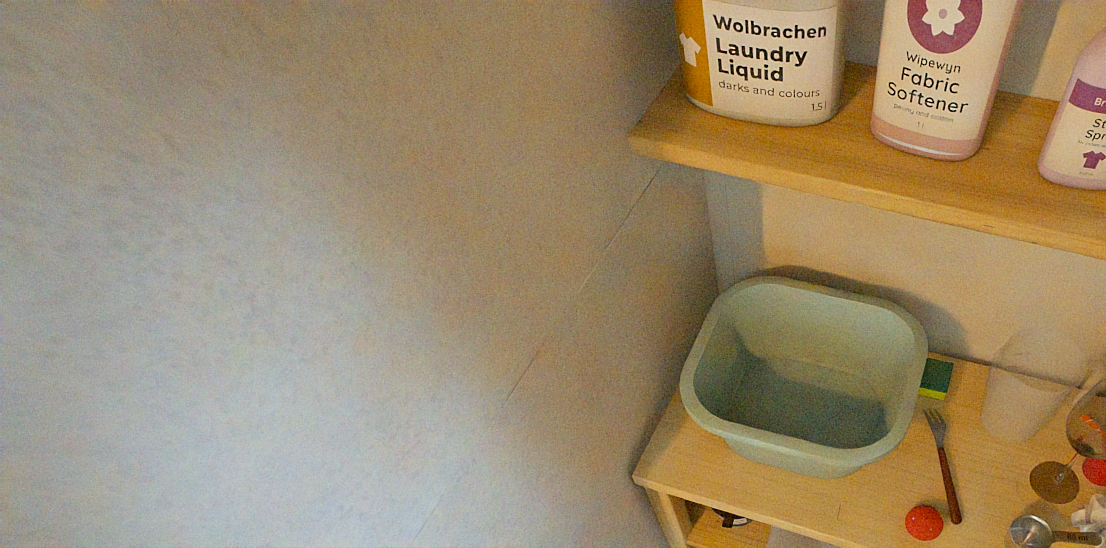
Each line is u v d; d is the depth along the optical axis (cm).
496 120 49.2
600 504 87.9
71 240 30.8
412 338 47.4
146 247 32.3
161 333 33.3
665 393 99.2
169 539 36.2
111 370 32.4
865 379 98.8
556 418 70.3
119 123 31.3
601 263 70.1
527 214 55.8
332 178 38.4
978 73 54.2
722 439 94.0
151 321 32.9
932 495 89.8
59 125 30.3
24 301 30.3
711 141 63.3
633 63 64.8
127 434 33.4
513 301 57.5
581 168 61.5
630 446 92.0
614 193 68.5
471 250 50.6
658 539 116.9
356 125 39.0
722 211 94.4
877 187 60.2
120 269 31.8
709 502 90.2
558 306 64.5
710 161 63.1
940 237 86.2
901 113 59.2
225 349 35.6
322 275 39.3
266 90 34.9
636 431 92.5
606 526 92.1
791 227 92.8
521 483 67.4
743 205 92.2
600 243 68.7
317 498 43.5
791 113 62.7
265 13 34.8
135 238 32.0
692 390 82.3
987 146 63.2
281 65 35.4
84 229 30.9
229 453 37.3
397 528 51.7
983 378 99.5
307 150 36.9
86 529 33.6
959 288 92.6
